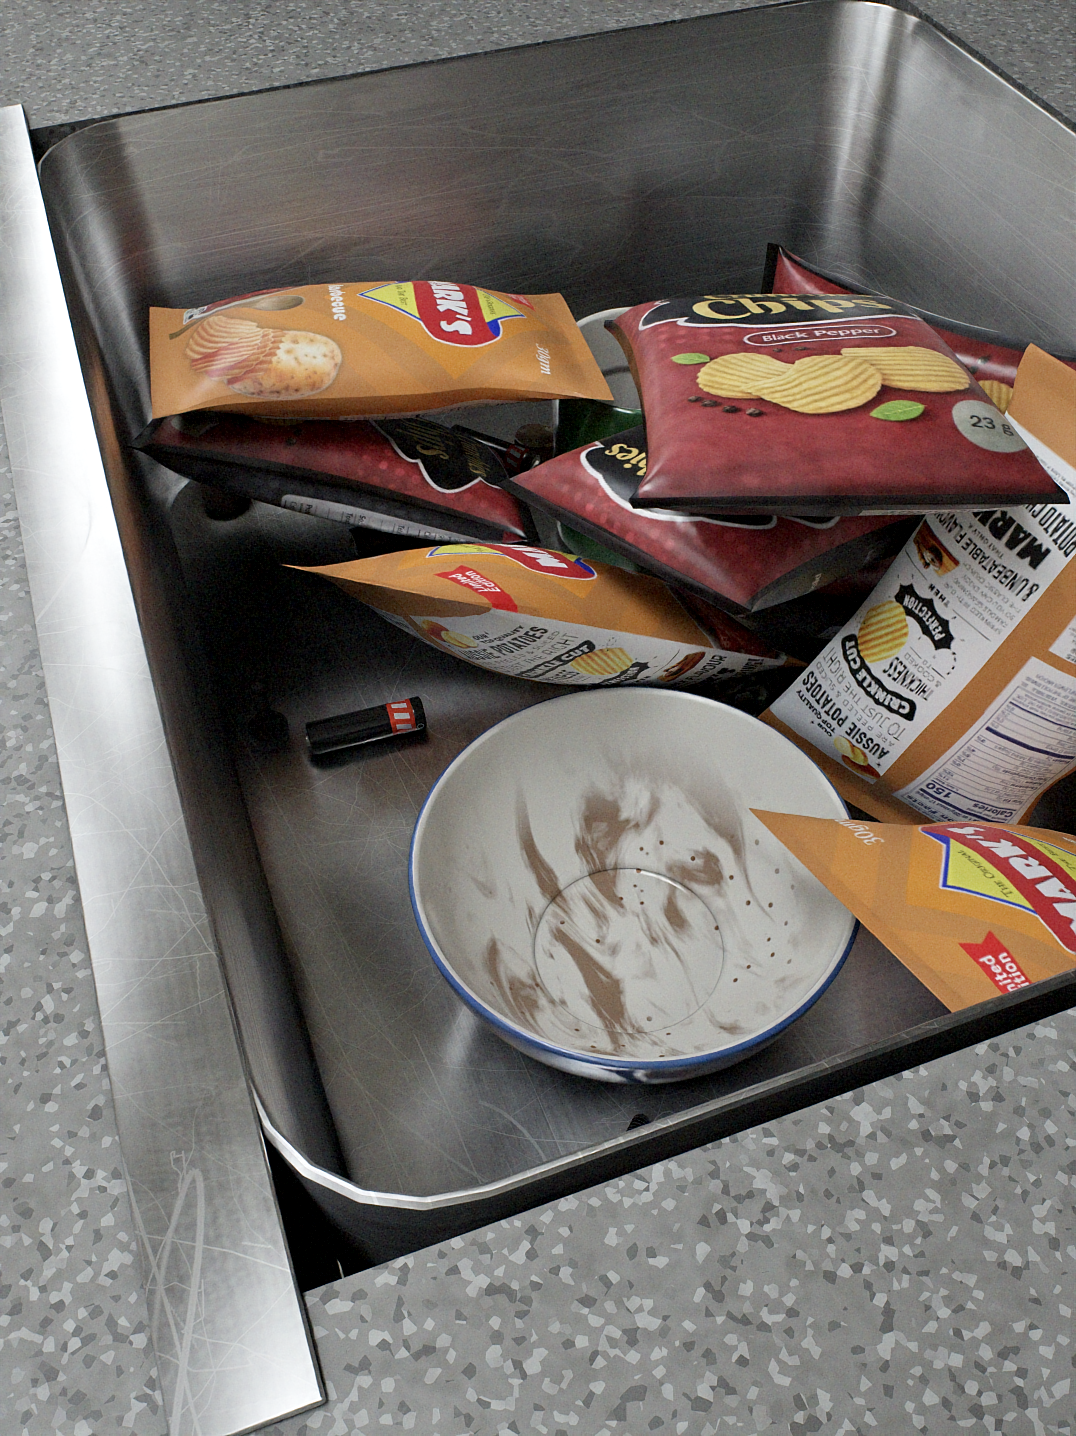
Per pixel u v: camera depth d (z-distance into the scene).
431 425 0.610
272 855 0.518
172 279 0.599
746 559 0.402
